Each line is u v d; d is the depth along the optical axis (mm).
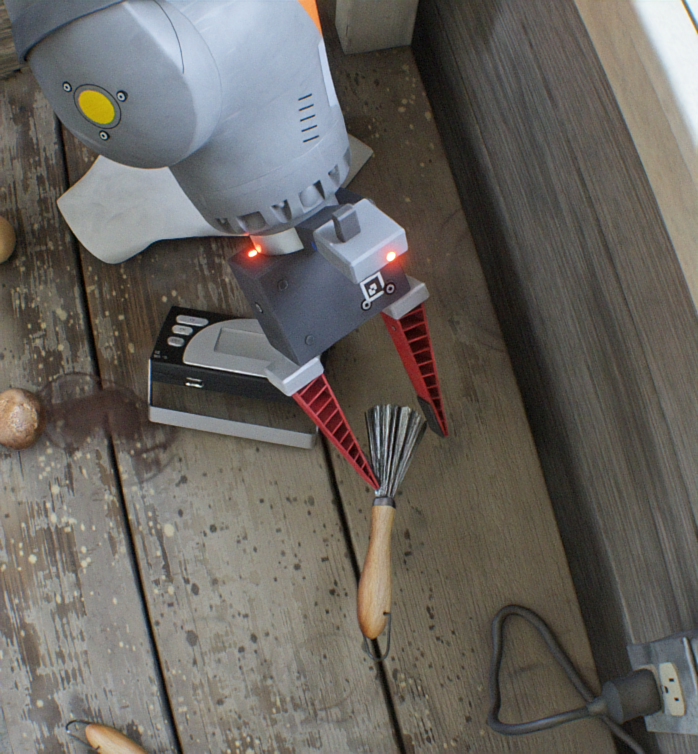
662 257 577
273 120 534
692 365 568
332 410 674
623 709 593
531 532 791
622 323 661
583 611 879
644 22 464
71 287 831
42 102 882
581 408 779
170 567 769
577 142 665
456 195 872
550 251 772
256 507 786
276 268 603
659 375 619
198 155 543
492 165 868
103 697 736
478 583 777
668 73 455
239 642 755
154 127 493
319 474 796
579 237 704
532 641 765
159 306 830
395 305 663
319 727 739
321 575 773
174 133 496
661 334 603
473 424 814
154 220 794
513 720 746
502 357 832
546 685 755
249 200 560
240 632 757
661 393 621
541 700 752
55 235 844
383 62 909
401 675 754
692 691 547
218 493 788
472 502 796
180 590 764
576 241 712
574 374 779
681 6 468
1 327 818
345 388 818
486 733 743
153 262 841
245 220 578
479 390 822
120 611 757
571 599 776
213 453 797
